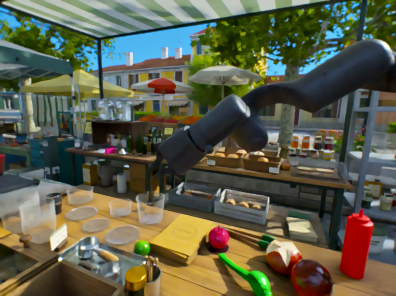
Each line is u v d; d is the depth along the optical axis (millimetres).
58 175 2760
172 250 617
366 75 388
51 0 1901
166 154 536
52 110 3572
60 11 2146
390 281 558
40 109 3416
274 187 3017
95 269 540
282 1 1956
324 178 1603
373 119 1495
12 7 2125
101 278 403
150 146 2614
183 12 2236
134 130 2745
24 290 382
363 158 1552
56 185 1000
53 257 447
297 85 435
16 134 4013
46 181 1025
